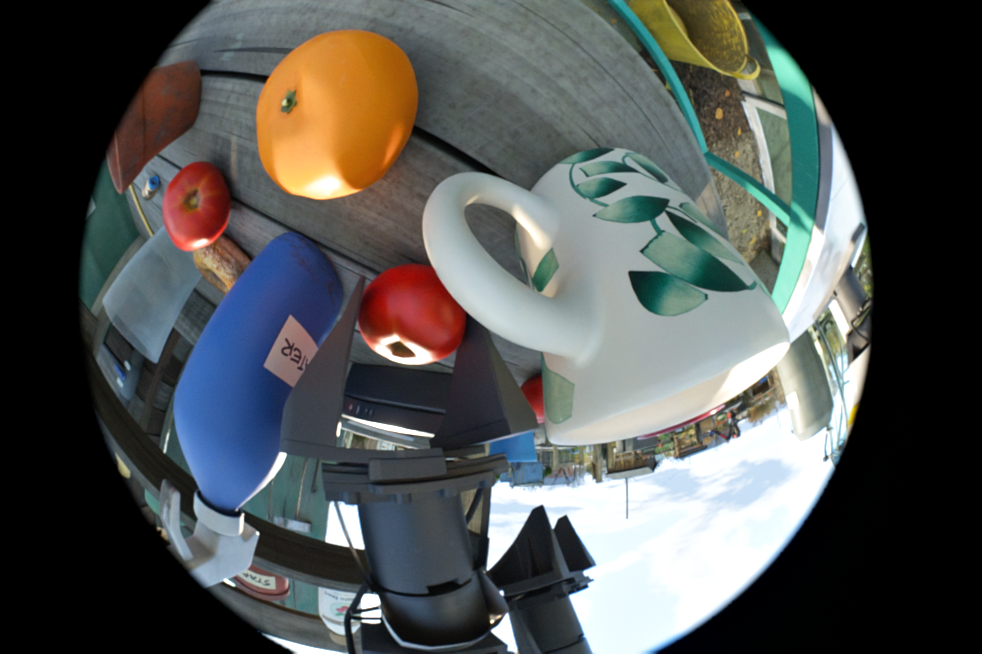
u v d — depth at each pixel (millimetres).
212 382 52
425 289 108
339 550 157
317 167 51
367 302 110
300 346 111
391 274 113
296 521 374
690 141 61
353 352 260
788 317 86
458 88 67
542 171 94
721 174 546
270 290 95
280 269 103
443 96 70
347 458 54
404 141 67
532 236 81
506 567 99
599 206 56
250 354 75
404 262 143
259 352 81
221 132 56
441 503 74
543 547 105
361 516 64
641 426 73
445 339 111
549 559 91
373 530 58
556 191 75
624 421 78
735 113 288
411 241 130
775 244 592
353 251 138
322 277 133
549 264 68
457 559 56
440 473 68
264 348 84
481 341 124
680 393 68
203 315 215
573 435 71
